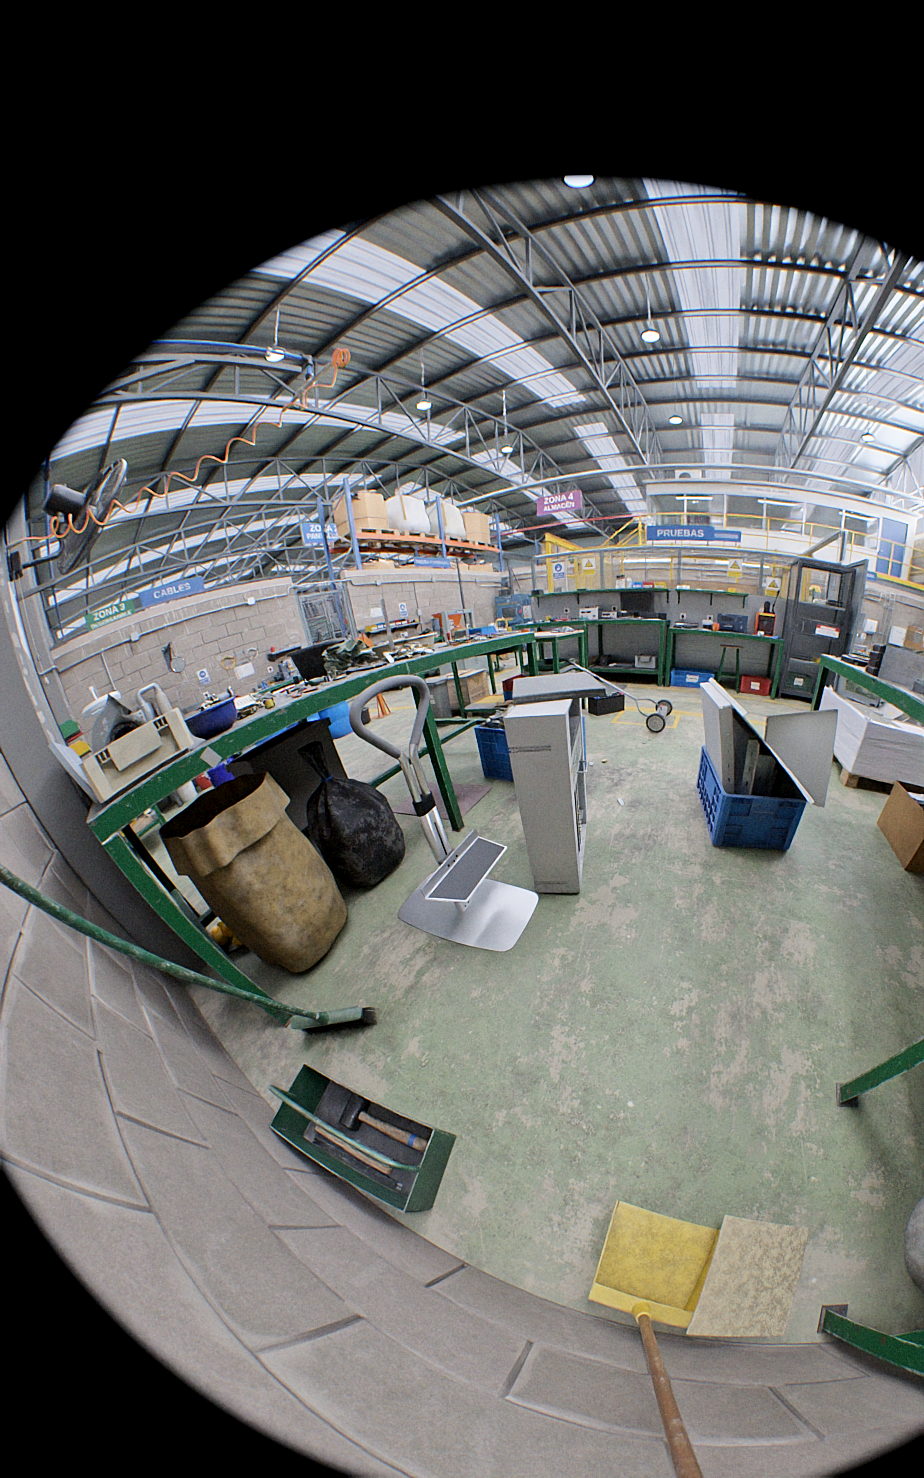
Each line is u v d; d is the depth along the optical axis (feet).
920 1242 0.899
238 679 10.418
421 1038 2.800
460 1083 2.487
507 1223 1.614
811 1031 2.675
